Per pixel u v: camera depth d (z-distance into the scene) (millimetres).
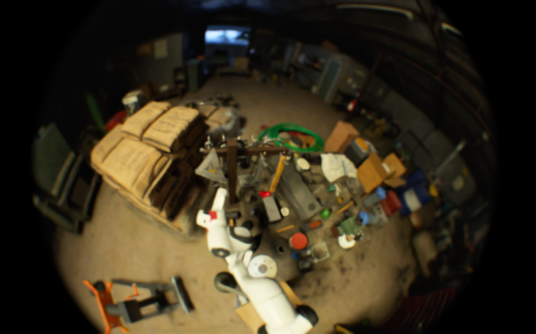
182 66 3109
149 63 2702
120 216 1203
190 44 7185
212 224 465
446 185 2542
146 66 2725
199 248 1356
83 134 1040
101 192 1243
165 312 628
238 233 457
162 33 3779
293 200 1075
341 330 713
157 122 954
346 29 2958
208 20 6205
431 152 3446
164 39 2335
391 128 4774
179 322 658
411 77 2517
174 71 3315
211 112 2415
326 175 1441
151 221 1361
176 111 1104
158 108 1085
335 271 1413
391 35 1615
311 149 2324
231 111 2508
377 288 1173
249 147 686
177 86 3699
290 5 3360
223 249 382
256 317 567
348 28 2965
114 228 1057
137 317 253
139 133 880
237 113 2765
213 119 2231
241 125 3058
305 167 1285
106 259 727
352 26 2660
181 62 3174
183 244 1327
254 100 4079
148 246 1145
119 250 918
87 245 636
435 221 2262
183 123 999
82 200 806
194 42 7072
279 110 3944
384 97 5538
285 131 3223
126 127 866
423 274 964
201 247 1371
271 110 3836
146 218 1358
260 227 960
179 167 1095
